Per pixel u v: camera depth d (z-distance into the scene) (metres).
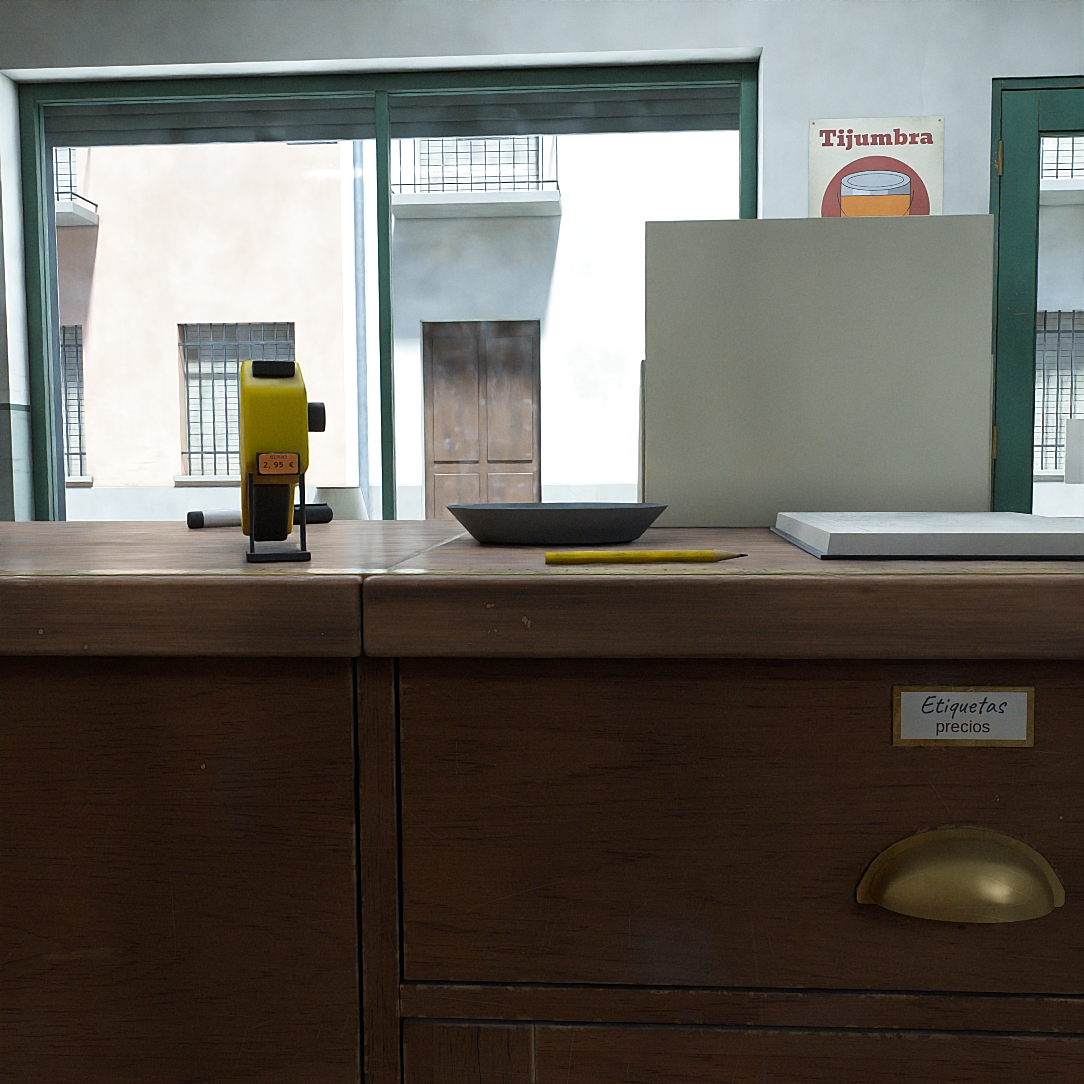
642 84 3.445
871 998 0.561
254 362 0.628
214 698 0.571
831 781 0.554
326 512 1.069
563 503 0.860
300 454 0.621
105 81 3.538
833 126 3.287
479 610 0.529
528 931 0.569
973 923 0.555
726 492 0.963
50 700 0.576
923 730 0.548
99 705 0.575
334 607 0.533
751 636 0.522
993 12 3.241
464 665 0.562
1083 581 0.511
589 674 0.558
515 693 0.561
